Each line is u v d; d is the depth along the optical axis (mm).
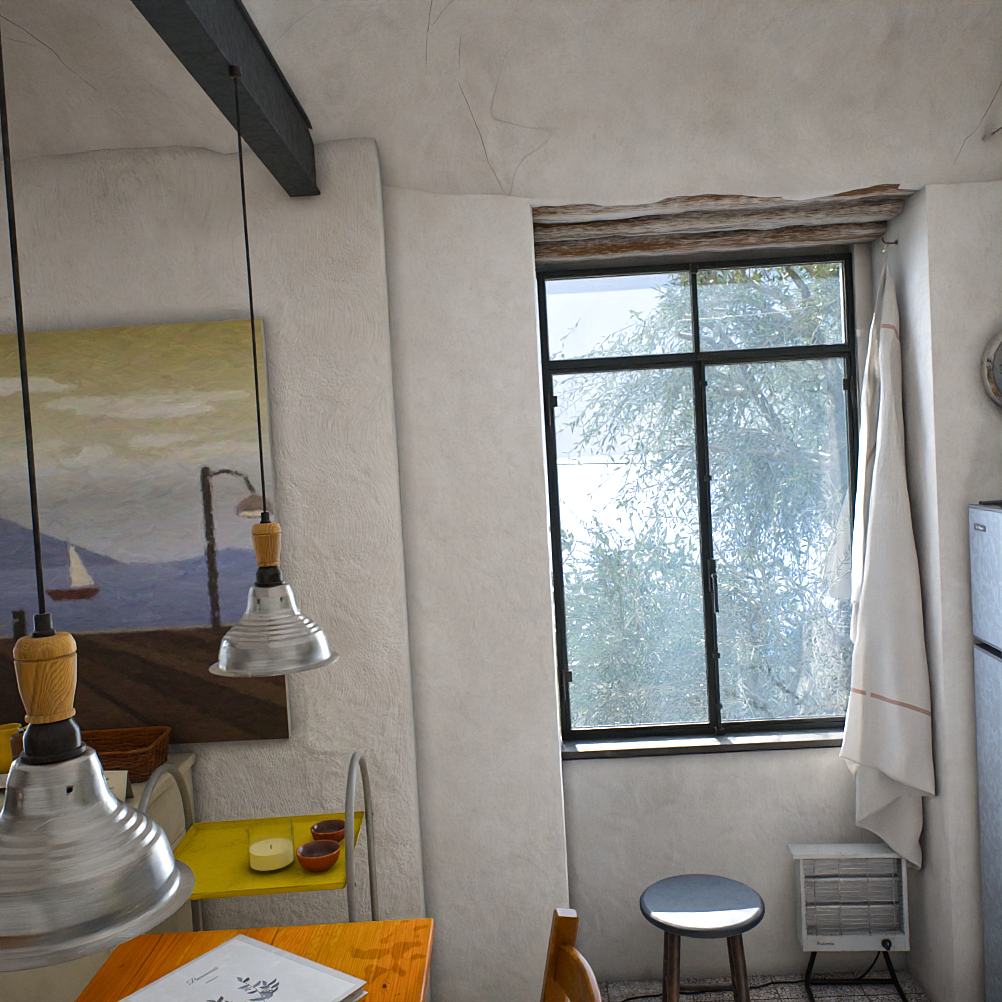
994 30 2260
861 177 2475
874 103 2405
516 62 2314
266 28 1973
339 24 2108
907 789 2696
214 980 1574
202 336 2442
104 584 2479
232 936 1758
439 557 2555
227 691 2485
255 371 1660
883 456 2643
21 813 819
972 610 2477
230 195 2456
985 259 2483
